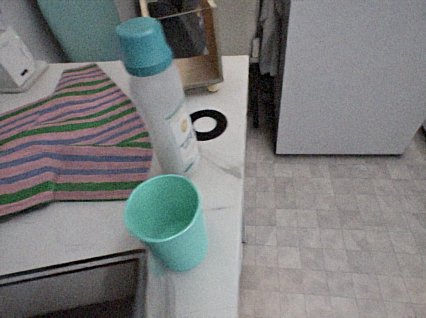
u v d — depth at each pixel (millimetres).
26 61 604
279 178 1529
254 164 1611
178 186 297
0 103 584
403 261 1186
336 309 1098
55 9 720
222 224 350
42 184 395
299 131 1455
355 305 1100
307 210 1386
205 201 375
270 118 1849
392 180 1445
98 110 525
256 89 1572
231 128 462
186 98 529
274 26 1275
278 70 1431
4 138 502
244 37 1351
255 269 1229
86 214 383
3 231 380
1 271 343
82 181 415
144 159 431
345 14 990
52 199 399
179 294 302
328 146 1522
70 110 517
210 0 425
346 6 969
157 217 325
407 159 1520
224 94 524
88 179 416
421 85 1180
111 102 538
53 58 830
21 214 395
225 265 317
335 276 1176
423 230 1262
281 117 1392
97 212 383
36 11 769
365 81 1189
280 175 1541
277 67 1415
